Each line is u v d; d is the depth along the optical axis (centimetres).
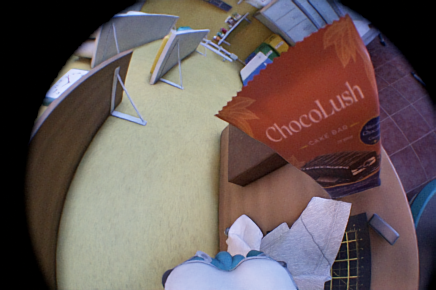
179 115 47.8
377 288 8.6
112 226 22.8
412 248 6.5
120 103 31.6
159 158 37.0
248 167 27.9
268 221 26.8
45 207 8.1
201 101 60.2
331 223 16.7
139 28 28.3
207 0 59.2
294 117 5.3
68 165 14.9
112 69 15.8
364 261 11.5
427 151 26.4
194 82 63.4
